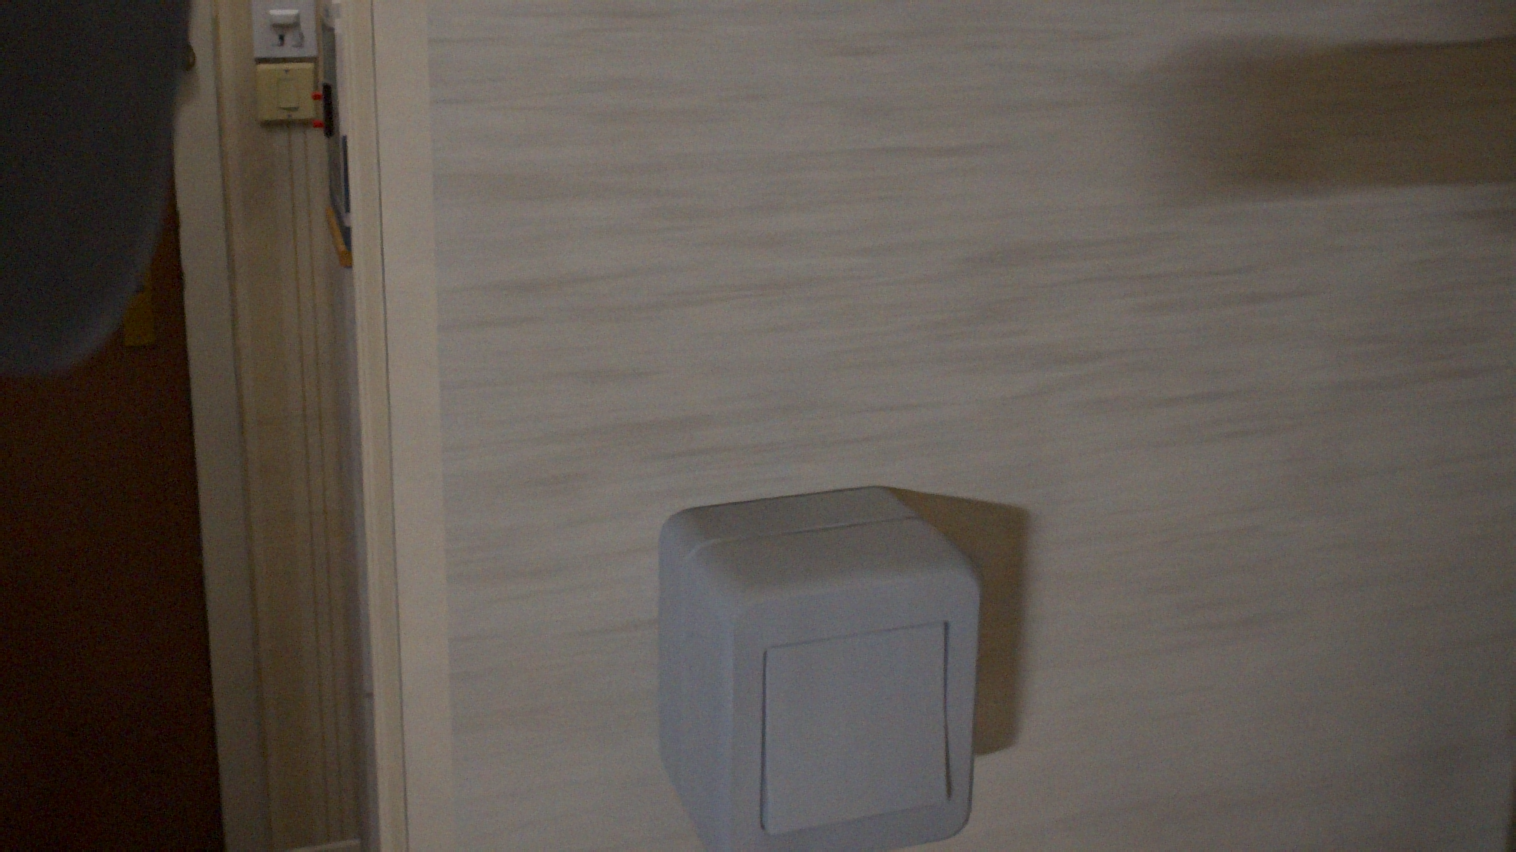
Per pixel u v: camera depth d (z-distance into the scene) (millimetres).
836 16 307
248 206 1712
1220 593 369
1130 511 356
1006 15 318
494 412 305
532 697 322
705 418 319
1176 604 366
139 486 1747
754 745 286
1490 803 412
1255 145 343
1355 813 398
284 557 1815
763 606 279
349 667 1870
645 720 331
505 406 305
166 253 1698
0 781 1777
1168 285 345
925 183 321
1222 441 359
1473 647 397
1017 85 322
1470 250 368
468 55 288
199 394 1731
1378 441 373
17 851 1801
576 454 312
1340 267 357
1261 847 391
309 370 1774
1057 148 329
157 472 1749
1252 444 362
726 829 289
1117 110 331
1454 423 378
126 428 1728
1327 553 376
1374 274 361
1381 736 395
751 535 305
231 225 1711
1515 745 410
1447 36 352
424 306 296
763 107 307
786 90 308
